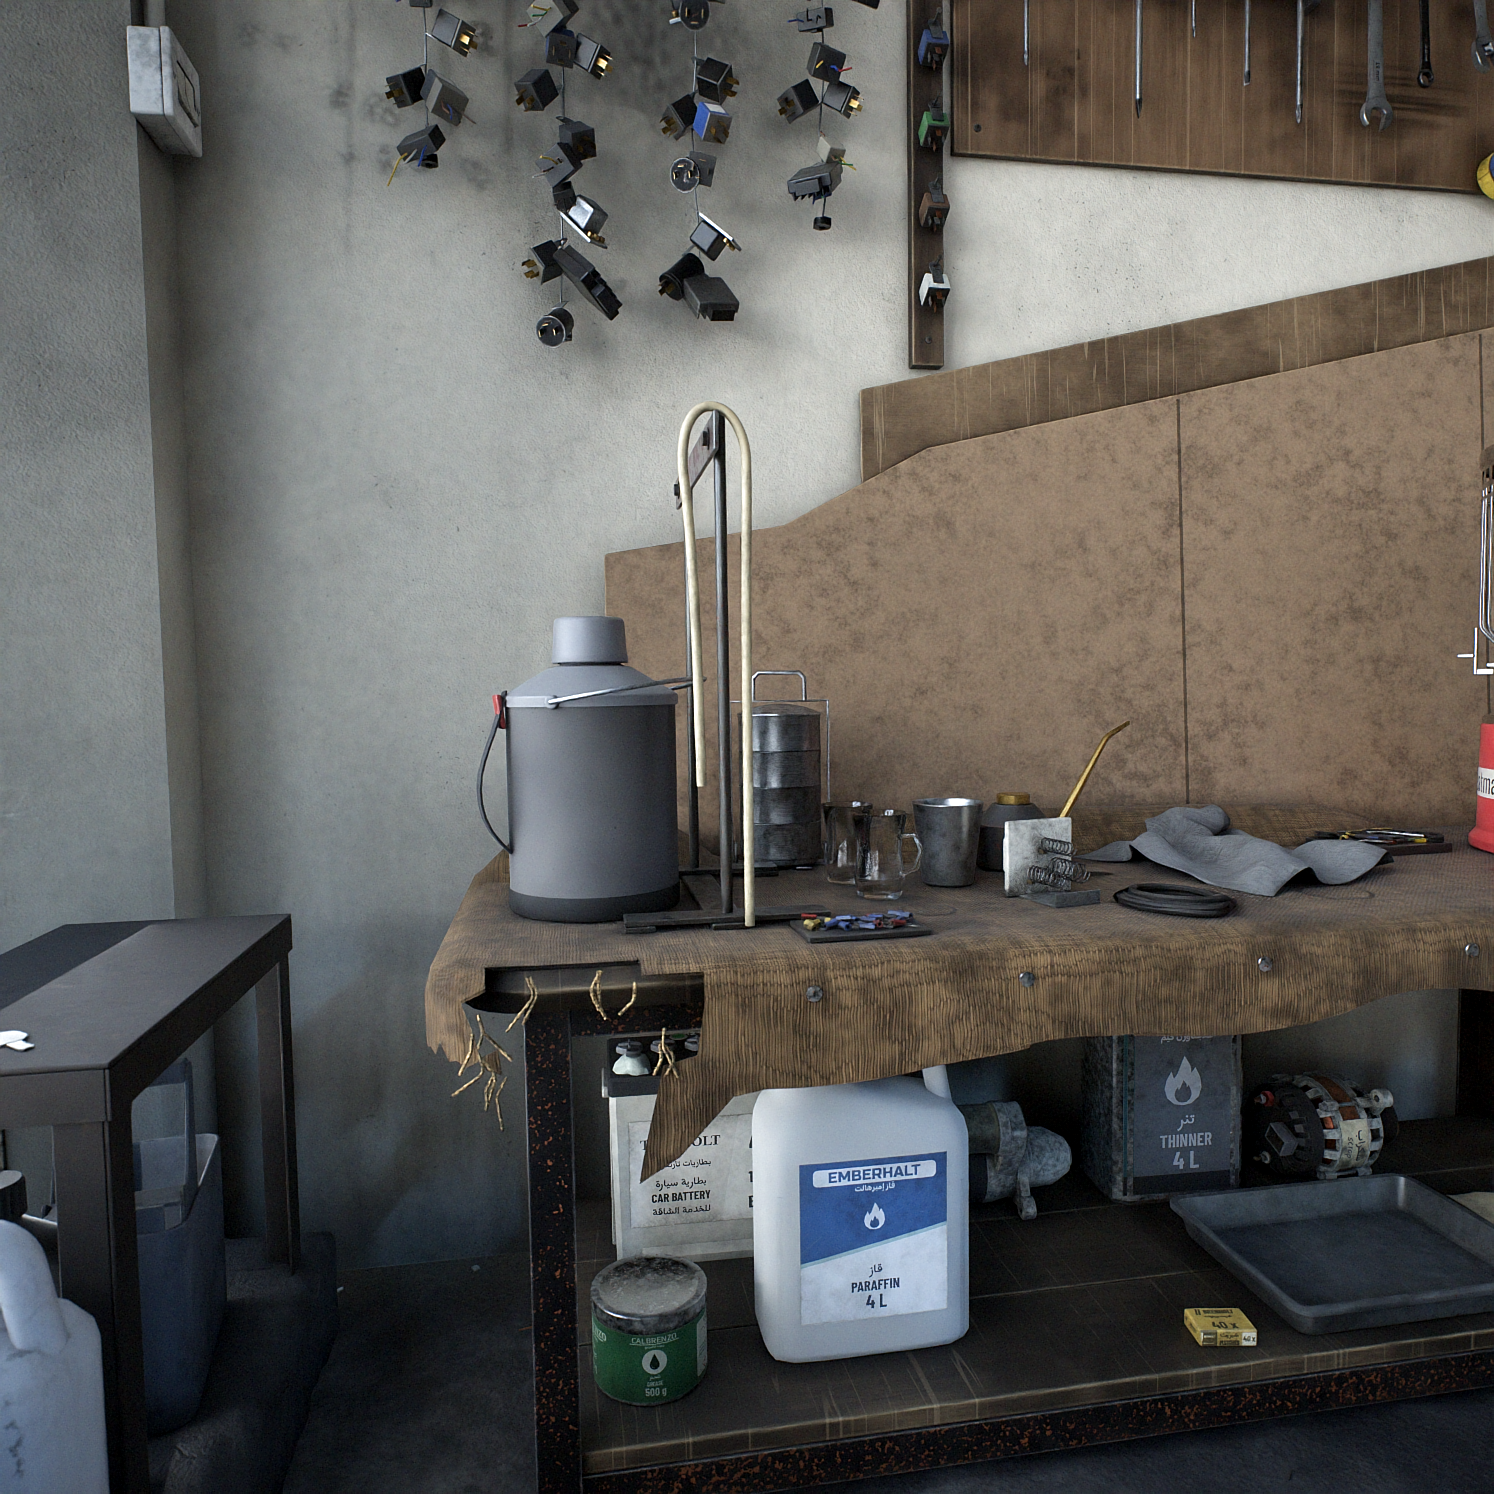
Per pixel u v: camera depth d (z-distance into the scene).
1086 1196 1.226
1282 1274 1.054
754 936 0.826
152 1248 0.794
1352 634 1.358
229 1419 0.822
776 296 1.249
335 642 1.187
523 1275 1.213
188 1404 0.813
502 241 1.193
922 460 1.261
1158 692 1.312
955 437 1.278
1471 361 1.389
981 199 1.284
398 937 1.217
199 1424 0.816
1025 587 1.282
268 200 1.149
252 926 0.978
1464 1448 0.919
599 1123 1.269
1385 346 1.376
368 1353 1.075
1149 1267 1.076
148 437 1.050
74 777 1.028
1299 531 1.345
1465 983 0.853
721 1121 1.099
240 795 1.179
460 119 1.107
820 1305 0.923
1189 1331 0.969
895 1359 0.936
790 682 1.233
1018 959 0.791
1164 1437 0.938
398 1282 1.201
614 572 1.199
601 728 0.869
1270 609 1.338
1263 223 1.349
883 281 1.270
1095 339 1.320
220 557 1.161
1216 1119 1.213
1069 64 1.281
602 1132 1.271
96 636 1.033
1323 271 1.367
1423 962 0.846
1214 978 0.815
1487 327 1.401
